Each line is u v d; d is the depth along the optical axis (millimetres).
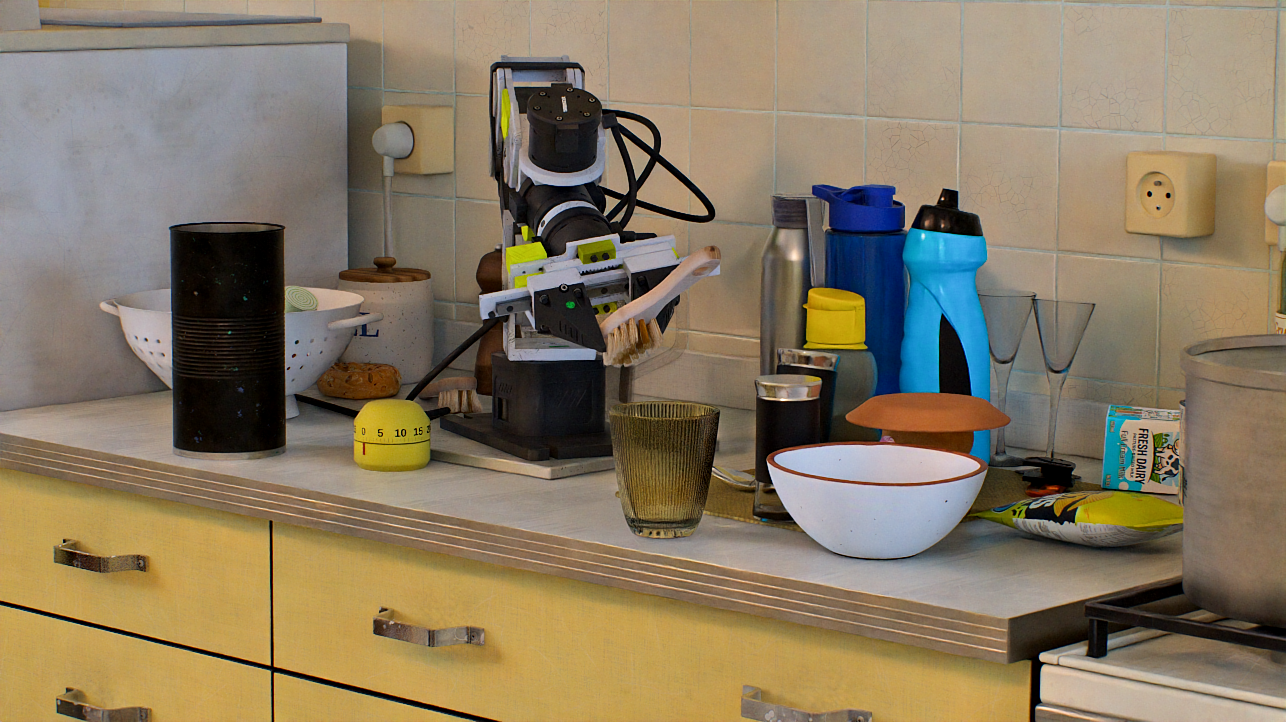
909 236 2764
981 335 2765
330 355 3052
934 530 2392
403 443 2789
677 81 3196
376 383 3204
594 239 2658
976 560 2415
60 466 2925
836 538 2396
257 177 3379
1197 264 2806
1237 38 2756
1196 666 2207
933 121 2986
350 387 3199
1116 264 2862
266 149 3385
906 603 2272
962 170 2968
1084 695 2192
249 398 2839
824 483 2366
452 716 2647
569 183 2693
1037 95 2903
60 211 3198
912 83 2997
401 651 2681
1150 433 2689
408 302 3295
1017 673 2249
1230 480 2150
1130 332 2858
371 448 2785
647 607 2485
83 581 2968
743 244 3157
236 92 3348
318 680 2764
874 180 3038
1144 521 2402
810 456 2494
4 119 3139
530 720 2584
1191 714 2135
